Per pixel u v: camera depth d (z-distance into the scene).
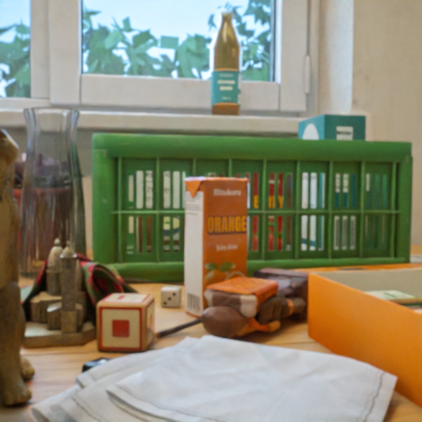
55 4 1.125
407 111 1.113
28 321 0.424
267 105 1.214
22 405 0.285
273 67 1.248
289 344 0.399
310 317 0.415
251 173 0.665
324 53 1.227
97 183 0.623
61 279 0.388
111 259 0.630
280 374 0.295
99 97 1.150
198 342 0.342
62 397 0.261
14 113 0.944
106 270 0.428
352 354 0.354
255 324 0.408
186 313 0.491
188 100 1.183
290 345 0.397
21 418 0.270
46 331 0.395
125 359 0.298
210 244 0.463
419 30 1.108
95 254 0.629
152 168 0.640
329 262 0.685
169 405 0.255
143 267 0.637
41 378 0.325
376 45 1.094
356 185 0.696
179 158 0.641
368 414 0.259
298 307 0.457
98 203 0.624
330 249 0.684
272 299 0.425
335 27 1.167
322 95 1.239
